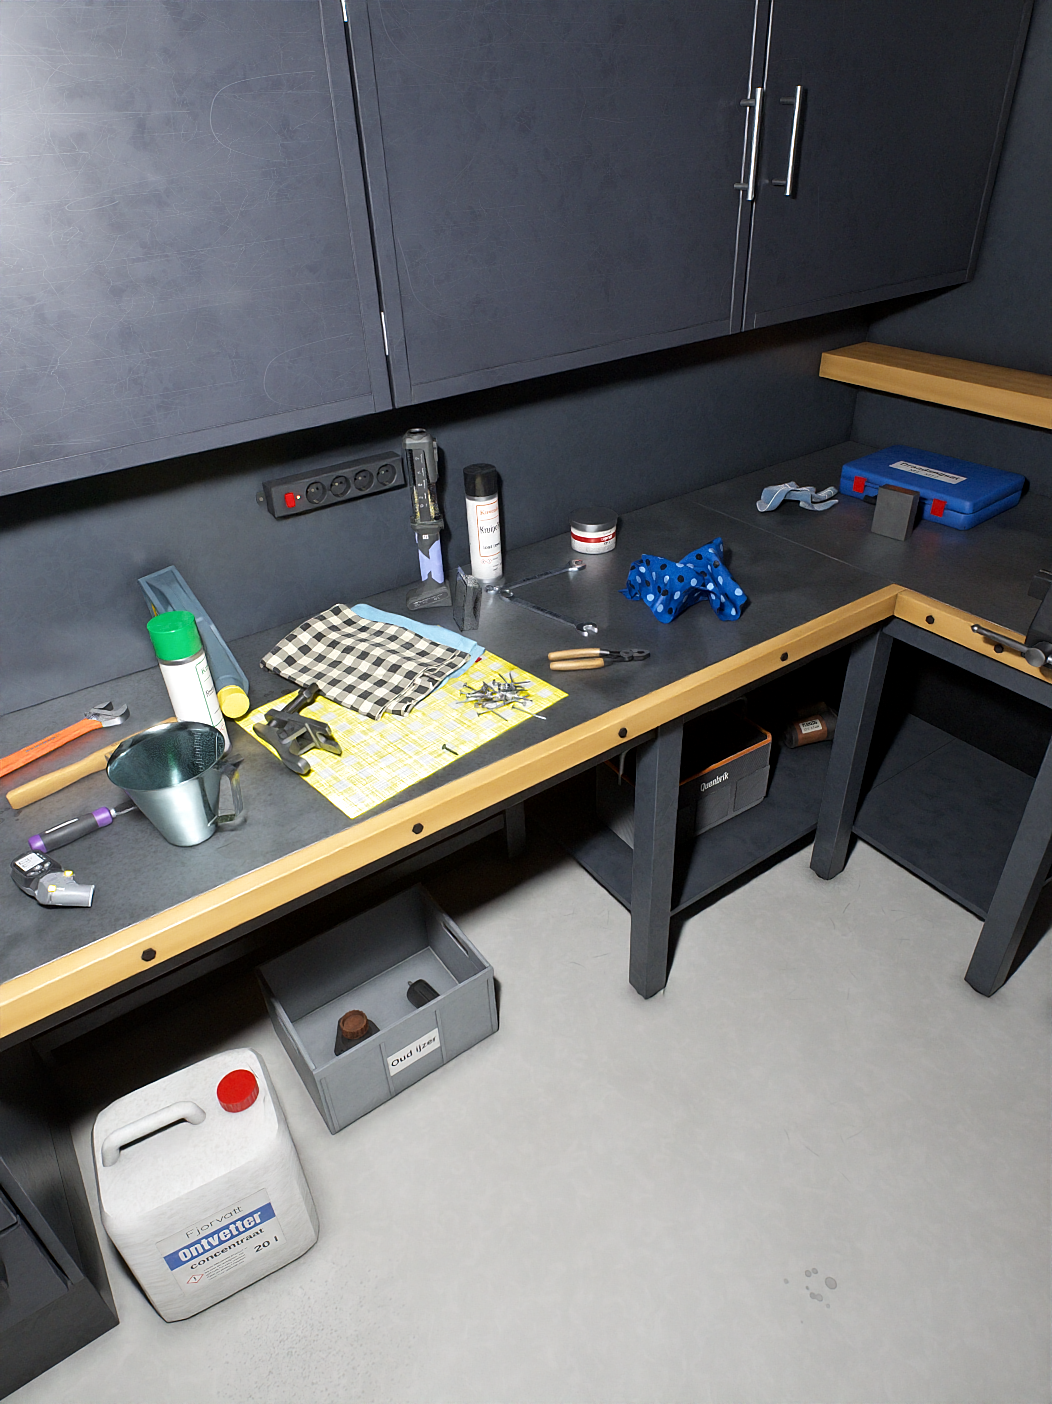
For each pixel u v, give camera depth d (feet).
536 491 6.360
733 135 4.939
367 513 5.665
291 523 5.400
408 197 4.083
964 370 6.744
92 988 3.499
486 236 4.381
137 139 3.407
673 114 4.669
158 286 3.668
